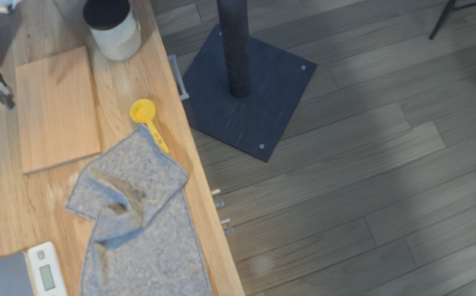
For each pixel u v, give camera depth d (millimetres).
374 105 2092
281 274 1839
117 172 1063
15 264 971
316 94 2125
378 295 1787
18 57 1204
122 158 1076
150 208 1012
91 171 1052
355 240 1874
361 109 2088
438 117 2057
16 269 966
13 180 1072
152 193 1031
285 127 2063
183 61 2221
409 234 1872
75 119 1104
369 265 1833
